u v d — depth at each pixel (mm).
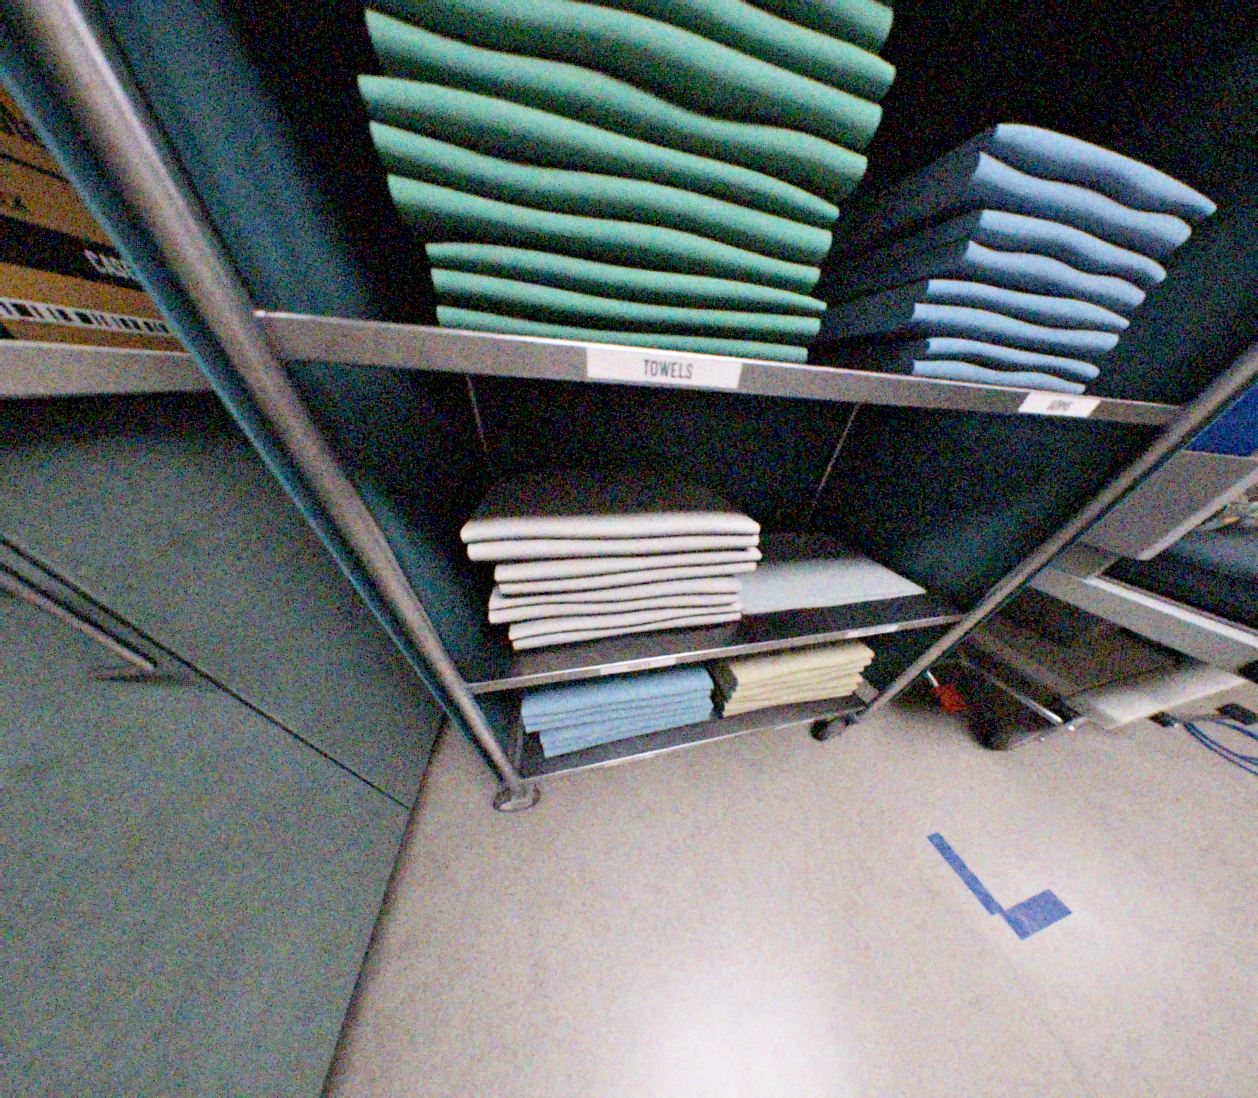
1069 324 317
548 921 553
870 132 204
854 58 183
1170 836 729
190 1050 252
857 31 183
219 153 156
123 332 301
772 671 629
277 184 191
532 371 187
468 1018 462
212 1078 263
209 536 311
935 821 729
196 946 265
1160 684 728
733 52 172
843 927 571
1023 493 490
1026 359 327
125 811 234
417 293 390
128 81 103
